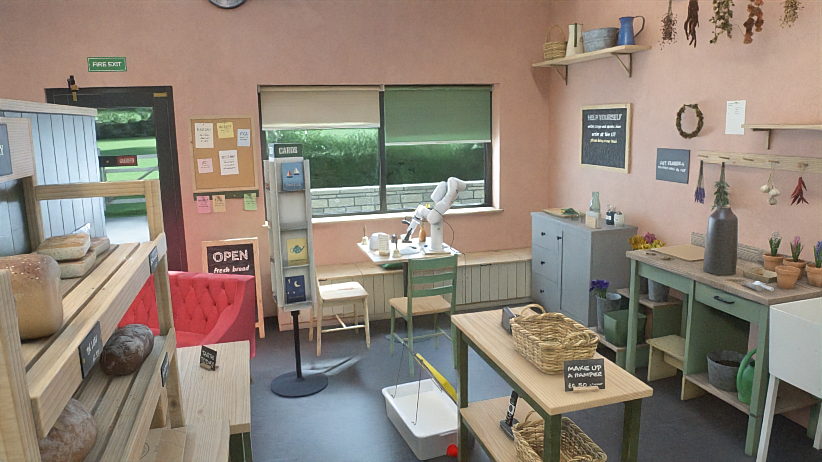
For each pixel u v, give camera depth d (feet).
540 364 7.168
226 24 15.613
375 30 16.777
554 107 18.417
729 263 10.217
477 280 17.430
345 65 16.701
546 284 16.847
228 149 16.117
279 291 11.928
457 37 17.502
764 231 10.952
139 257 4.489
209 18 15.465
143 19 15.007
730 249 10.182
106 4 14.695
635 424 6.733
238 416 6.169
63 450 3.031
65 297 3.440
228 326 11.503
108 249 4.810
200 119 15.778
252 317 12.385
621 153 15.133
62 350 2.599
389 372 13.249
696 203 12.683
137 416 3.652
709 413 10.953
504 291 17.753
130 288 3.602
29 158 4.695
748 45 10.982
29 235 4.835
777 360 8.644
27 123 4.691
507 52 18.033
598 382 6.610
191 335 12.021
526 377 6.992
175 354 5.380
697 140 12.517
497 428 8.741
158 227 5.138
